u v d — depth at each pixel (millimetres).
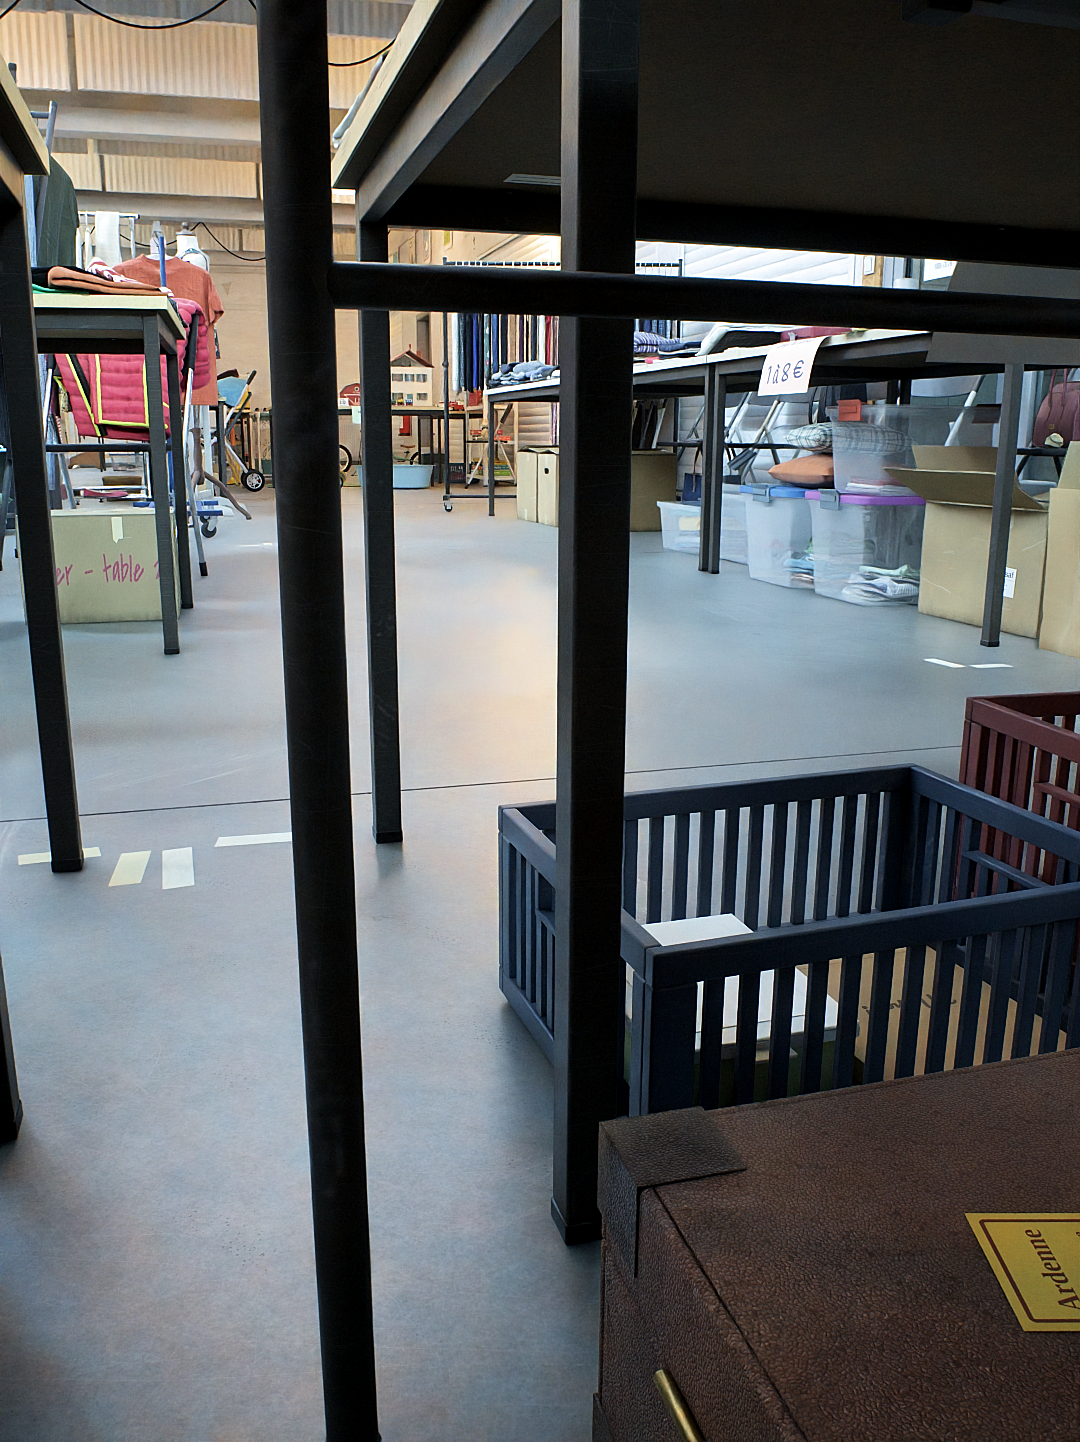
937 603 3102
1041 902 757
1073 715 1134
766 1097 727
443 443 15330
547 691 2170
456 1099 827
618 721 606
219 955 1056
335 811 432
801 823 1032
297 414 395
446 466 7575
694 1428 393
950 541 3033
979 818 970
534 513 6531
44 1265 653
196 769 1650
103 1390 566
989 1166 453
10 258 1107
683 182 1182
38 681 1204
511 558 4577
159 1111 808
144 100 11040
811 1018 719
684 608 3244
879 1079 749
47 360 3666
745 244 1319
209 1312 620
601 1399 511
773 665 2431
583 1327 612
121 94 10972
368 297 397
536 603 3328
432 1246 674
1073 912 769
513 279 408
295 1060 878
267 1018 942
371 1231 687
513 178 1167
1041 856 1316
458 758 1714
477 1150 767
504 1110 814
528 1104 822
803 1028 788
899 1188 440
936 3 425
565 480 584
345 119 1120
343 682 425
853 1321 372
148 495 6834
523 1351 595
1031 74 811
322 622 414
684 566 4320
